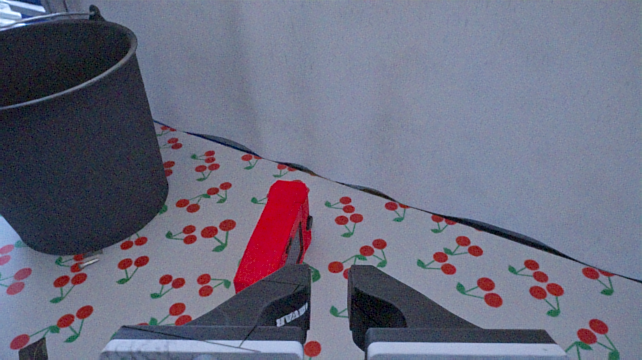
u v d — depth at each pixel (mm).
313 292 630
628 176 548
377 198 774
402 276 645
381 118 695
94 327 601
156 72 888
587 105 537
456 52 565
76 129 575
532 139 597
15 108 517
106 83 584
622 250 607
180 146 917
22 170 578
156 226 743
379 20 603
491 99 589
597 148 555
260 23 697
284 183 651
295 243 626
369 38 625
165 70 870
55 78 774
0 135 540
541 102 562
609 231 601
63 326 604
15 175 582
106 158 626
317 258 677
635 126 514
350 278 162
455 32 551
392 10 583
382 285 152
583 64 514
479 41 547
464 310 598
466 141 638
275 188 643
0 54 713
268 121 811
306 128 783
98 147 609
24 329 603
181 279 657
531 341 100
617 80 503
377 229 718
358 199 774
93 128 591
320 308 609
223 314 129
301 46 686
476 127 621
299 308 149
